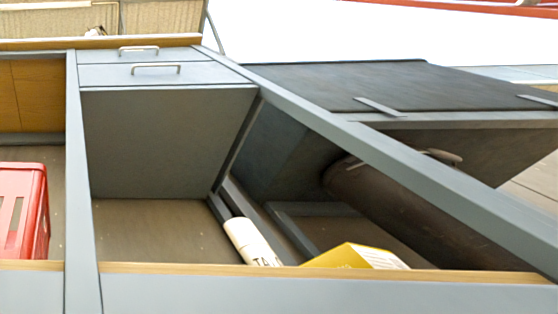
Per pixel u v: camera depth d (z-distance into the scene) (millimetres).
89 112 551
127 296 180
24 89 909
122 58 697
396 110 484
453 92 533
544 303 166
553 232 205
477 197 239
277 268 214
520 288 174
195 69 593
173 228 656
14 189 367
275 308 170
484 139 515
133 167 648
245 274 211
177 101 524
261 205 677
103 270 219
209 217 680
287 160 576
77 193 264
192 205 718
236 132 566
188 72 578
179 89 507
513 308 164
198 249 603
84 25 2243
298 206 643
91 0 2154
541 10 622
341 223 648
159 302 176
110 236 643
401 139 524
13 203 345
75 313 170
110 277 192
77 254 206
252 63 734
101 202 741
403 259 563
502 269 347
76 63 713
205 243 616
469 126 459
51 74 869
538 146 519
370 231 625
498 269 349
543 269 201
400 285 179
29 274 196
